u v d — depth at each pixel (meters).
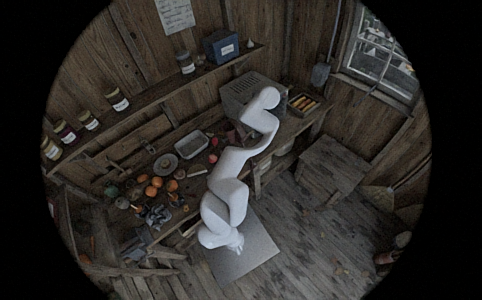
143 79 0.945
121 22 0.657
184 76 0.940
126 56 0.813
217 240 0.743
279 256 1.539
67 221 0.722
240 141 0.990
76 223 0.937
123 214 1.056
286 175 2.010
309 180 1.678
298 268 1.455
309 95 1.480
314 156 1.526
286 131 1.278
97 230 1.001
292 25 1.316
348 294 1.247
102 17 0.627
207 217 0.635
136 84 0.937
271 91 0.531
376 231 1.511
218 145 1.287
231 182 0.527
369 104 1.199
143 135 1.089
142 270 1.043
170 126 1.181
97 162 0.984
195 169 1.153
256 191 1.658
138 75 0.913
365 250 1.436
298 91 1.531
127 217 1.040
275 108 1.223
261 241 1.036
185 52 0.842
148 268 1.167
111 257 0.895
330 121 1.621
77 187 0.978
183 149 1.303
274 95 0.535
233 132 0.937
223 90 1.205
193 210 1.020
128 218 1.036
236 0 0.964
